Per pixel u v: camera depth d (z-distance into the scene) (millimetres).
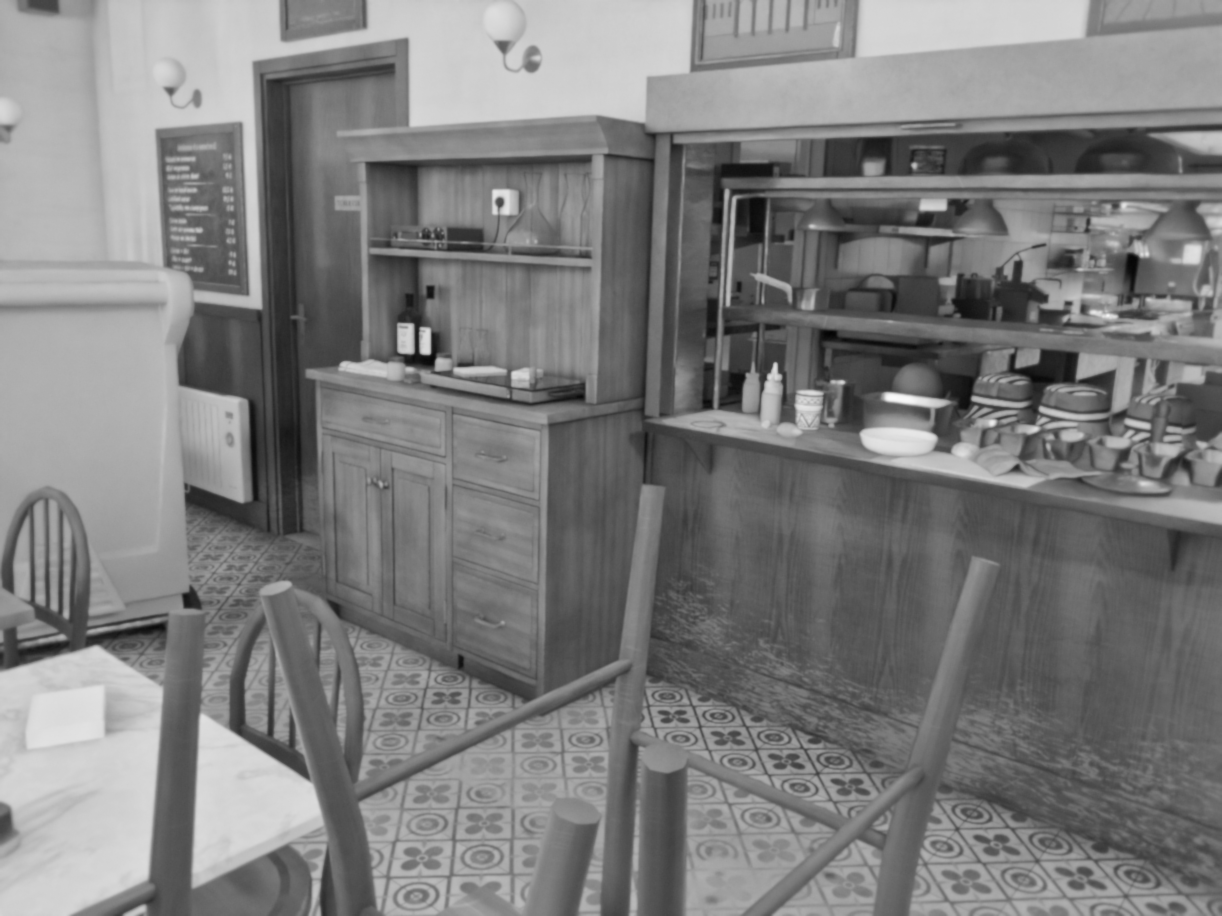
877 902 837
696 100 2861
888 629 2854
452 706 3170
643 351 3208
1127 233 10244
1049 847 2521
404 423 3343
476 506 3171
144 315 3243
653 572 1010
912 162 2831
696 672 3303
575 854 434
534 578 3053
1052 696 2582
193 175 4865
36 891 1082
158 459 3361
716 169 4795
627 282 3092
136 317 3230
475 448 3135
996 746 2698
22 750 1368
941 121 2472
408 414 3323
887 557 2824
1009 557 2603
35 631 3254
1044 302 7111
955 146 6851
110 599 3315
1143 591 2407
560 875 435
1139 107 2154
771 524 3054
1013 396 3181
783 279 7903
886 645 2865
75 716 1411
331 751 727
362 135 3492
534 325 3518
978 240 7433
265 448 4819
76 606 2064
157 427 3338
